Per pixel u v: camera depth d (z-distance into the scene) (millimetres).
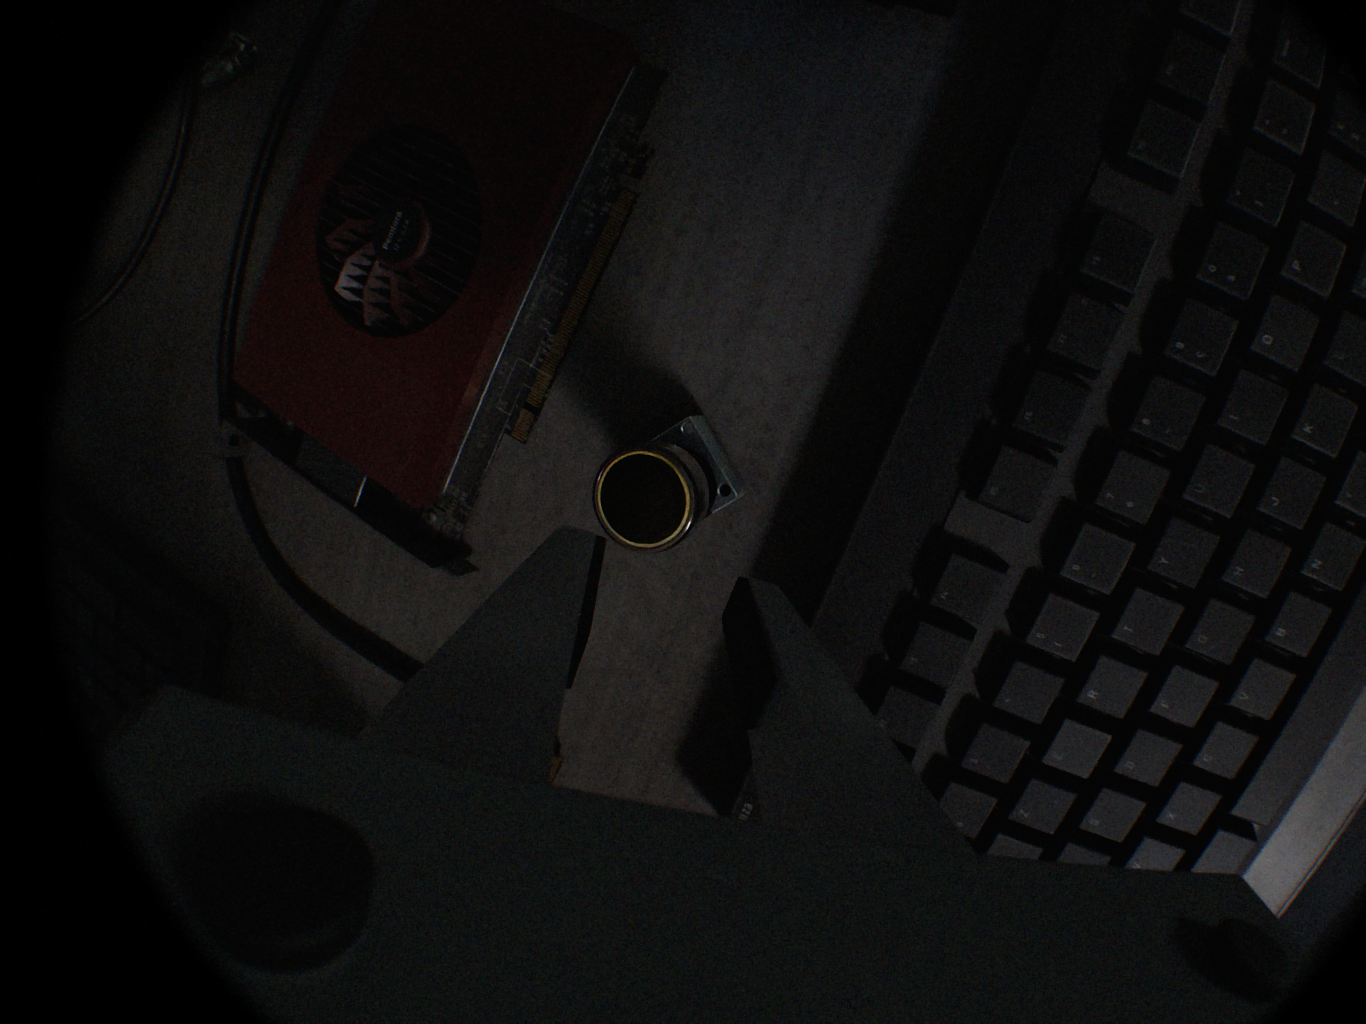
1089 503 149
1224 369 142
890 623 166
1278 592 147
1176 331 138
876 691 168
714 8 173
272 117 201
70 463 260
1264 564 144
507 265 177
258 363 199
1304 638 146
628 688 211
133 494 249
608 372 196
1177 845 160
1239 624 147
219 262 221
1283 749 151
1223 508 143
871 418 182
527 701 63
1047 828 163
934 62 165
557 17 165
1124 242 136
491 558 214
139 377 239
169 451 240
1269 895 178
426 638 224
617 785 217
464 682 62
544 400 199
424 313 194
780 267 181
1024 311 149
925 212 171
